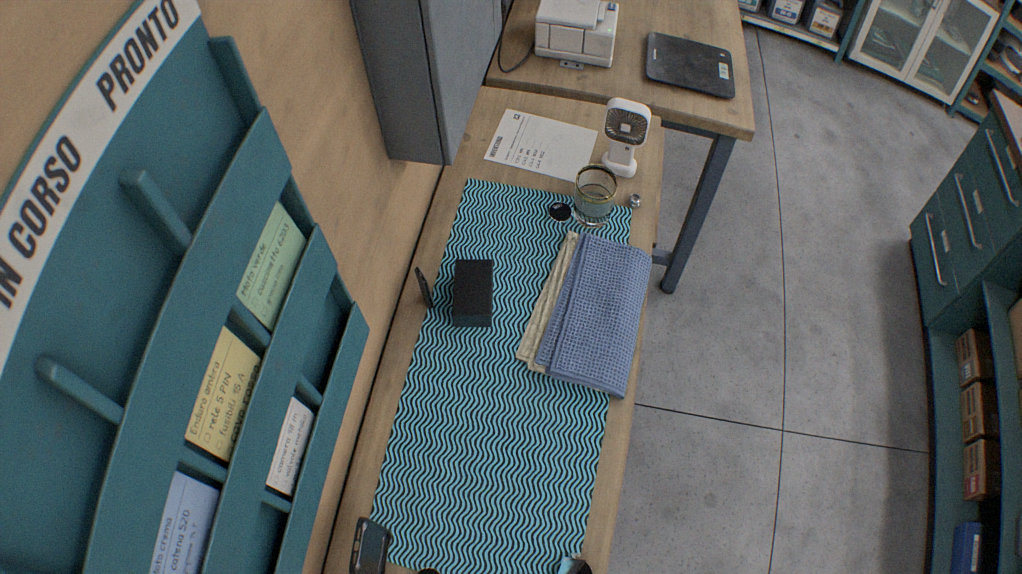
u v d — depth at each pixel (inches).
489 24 34.35
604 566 31.76
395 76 27.03
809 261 81.15
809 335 75.77
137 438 13.08
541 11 49.31
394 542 32.70
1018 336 50.57
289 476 25.09
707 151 90.79
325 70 22.89
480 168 44.60
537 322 38.44
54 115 9.15
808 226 84.02
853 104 97.61
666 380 73.88
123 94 11.43
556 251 41.06
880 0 83.81
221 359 18.67
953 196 64.22
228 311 17.31
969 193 59.43
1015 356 50.80
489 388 36.83
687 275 80.54
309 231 23.33
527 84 51.70
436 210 42.97
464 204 43.08
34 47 7.88
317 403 26.48
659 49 52.84
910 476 65.19
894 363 73.04
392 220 36.06
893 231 83.60
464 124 33.45
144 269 14.02
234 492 18.93
